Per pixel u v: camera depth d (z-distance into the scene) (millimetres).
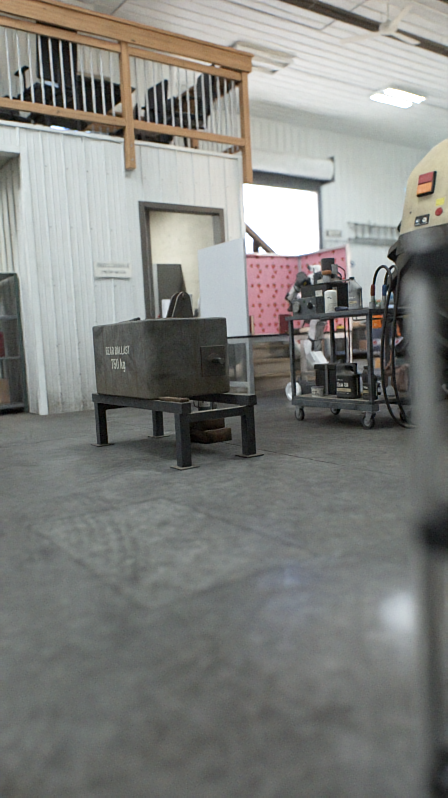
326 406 4689
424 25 10202
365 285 16312
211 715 1128
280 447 3831
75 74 6654
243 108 7609
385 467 3109
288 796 920
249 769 982
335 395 4867
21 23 6092
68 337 6603
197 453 3777
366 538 2053
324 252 7447
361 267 16197
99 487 3005
